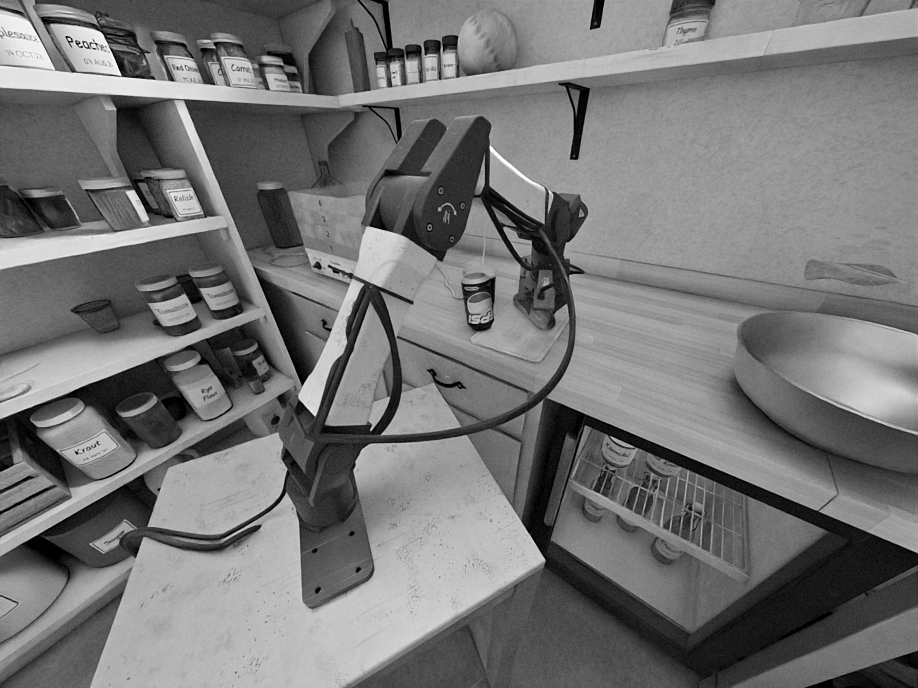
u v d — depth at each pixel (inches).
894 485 14.94
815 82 22.88
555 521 33.00
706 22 23.08
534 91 31.58
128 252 40.28
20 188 32.57
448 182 10.89
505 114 36.14
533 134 35.39
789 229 27.10
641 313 29.75
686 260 32.47
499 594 12.72
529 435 27.53
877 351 18.98
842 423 13.80
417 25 37.27
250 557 13.58
